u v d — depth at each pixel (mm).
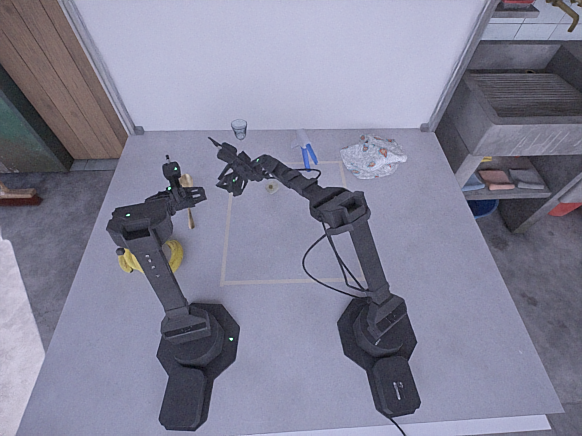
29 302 1694
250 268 950
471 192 1723
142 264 551
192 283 916
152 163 1187
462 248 1016
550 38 1670
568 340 1673
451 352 830
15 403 1427
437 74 1156
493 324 876
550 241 2034
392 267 968
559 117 1284
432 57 1101
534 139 1322
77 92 1866
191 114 1238
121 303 876
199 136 1283
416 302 906
